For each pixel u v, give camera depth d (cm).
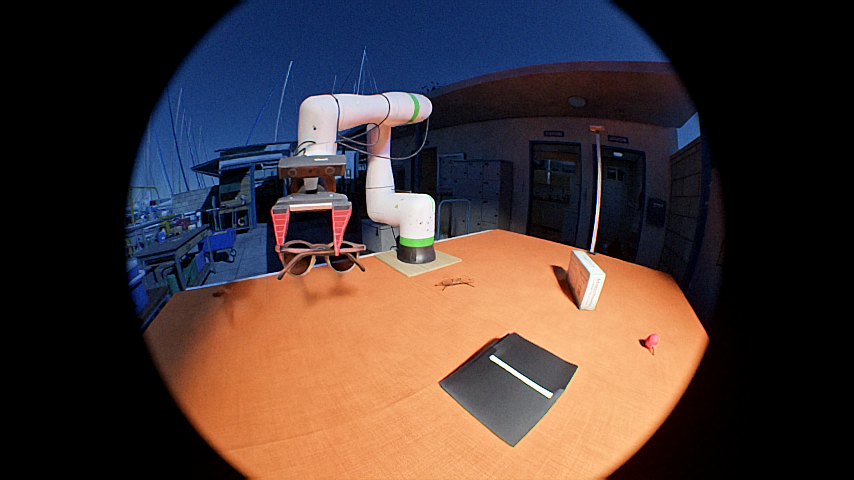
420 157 331.8
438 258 87.5
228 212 415.8
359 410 22.3
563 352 32.2
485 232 138.6
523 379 24.8
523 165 339.6
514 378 25.3
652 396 12.0
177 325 22.0
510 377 25.7
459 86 235.5
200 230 161.0
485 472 12.0
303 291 56.4
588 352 29.8
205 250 214.0
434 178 814.8
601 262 79.6
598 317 40.5
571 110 223.2
